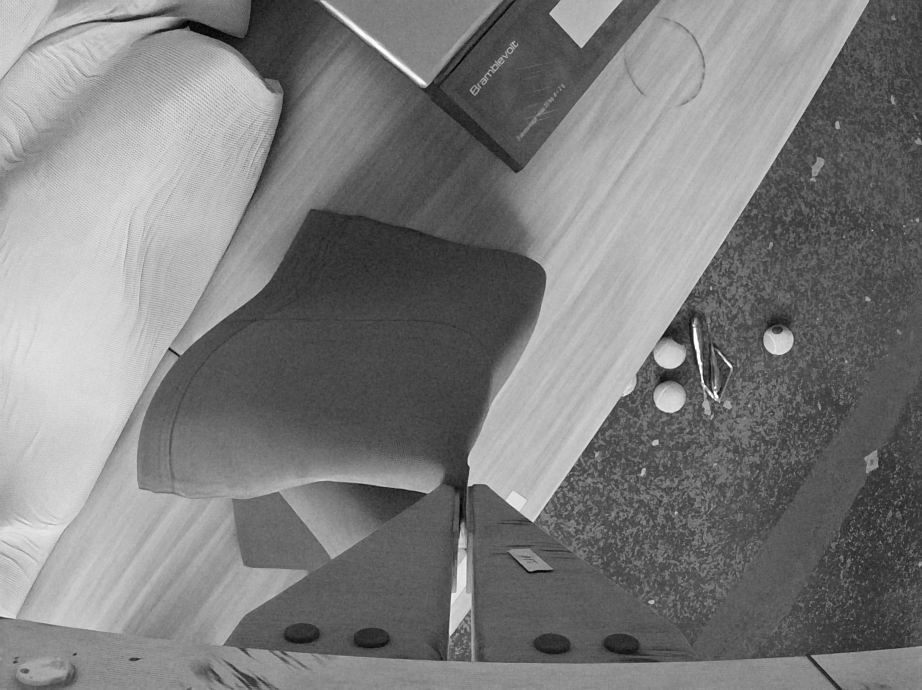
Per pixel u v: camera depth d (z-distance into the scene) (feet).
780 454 5.114
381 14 1.209
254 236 1.333
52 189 1.059
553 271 1.476
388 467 0.607
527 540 0.418
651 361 4.794
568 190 1.470
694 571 5.018
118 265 1.090
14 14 0.978
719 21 1.524
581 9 1.348
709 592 5.067
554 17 1.331
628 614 0.300
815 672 0.206
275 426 0.740
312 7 1.319
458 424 0.633
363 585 0.330
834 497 5.276
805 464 5.180
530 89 1.343
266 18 1.301
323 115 1.343
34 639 0.208
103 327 1.114
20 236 1.062
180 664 0.205
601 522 4.805
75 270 1.068
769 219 4.936
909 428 5.428
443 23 1.236
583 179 1.475
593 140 1.474
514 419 1.481
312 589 0.320
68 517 1.188
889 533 5.472
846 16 1.610
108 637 0.217
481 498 0.530
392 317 1.063
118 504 1.310
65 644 0.208
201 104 1.022
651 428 4.835
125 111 1.038
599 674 0.212
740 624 5.161
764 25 1.553
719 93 1.536
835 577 5.362
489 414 1.468
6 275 1.070
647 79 1.492
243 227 1.327
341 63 1.342
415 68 1.232
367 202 1.377
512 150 1.354
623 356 1.528
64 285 1.073
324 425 0.694
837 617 5.411
